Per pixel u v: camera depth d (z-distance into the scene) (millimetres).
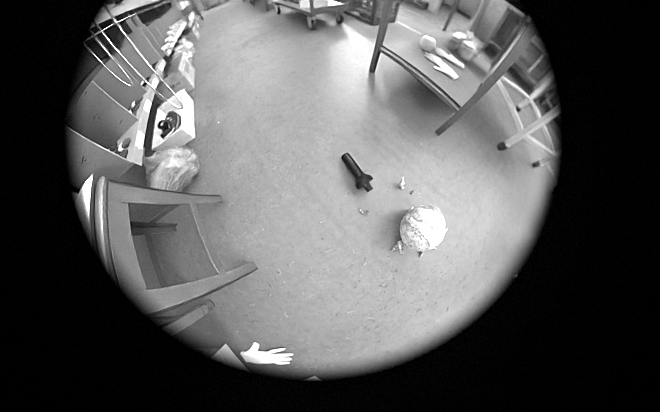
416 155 558
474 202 415
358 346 201
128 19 262
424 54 618
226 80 888
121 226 114
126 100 324
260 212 496
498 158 484
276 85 809
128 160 218
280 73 861
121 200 141
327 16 1348
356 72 824
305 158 591
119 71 245
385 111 677
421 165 535
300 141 629
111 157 173
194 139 674
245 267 349
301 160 588
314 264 398
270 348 204
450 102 468
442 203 446
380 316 267
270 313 298
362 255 401
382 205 480
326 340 230
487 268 245
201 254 403
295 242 440
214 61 1057
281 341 228
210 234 448
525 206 306
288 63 908
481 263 270
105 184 117
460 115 440
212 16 2200
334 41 1027
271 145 628
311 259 407
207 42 1349
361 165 561
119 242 92
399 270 353
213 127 701
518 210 316
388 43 663
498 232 310
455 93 476
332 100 726
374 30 1135
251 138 652
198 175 575
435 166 525
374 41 1020
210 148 640
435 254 354
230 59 1029
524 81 854
